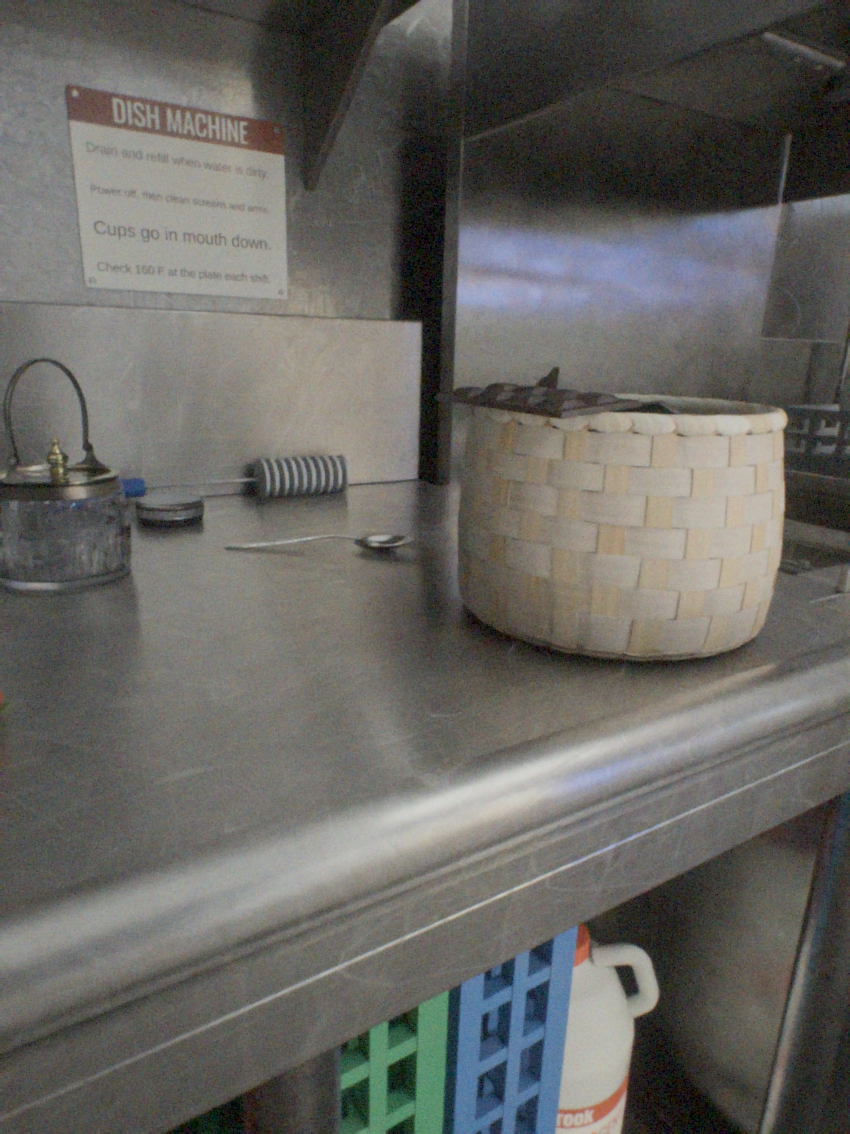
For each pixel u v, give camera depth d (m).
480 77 0.877
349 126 0.939
